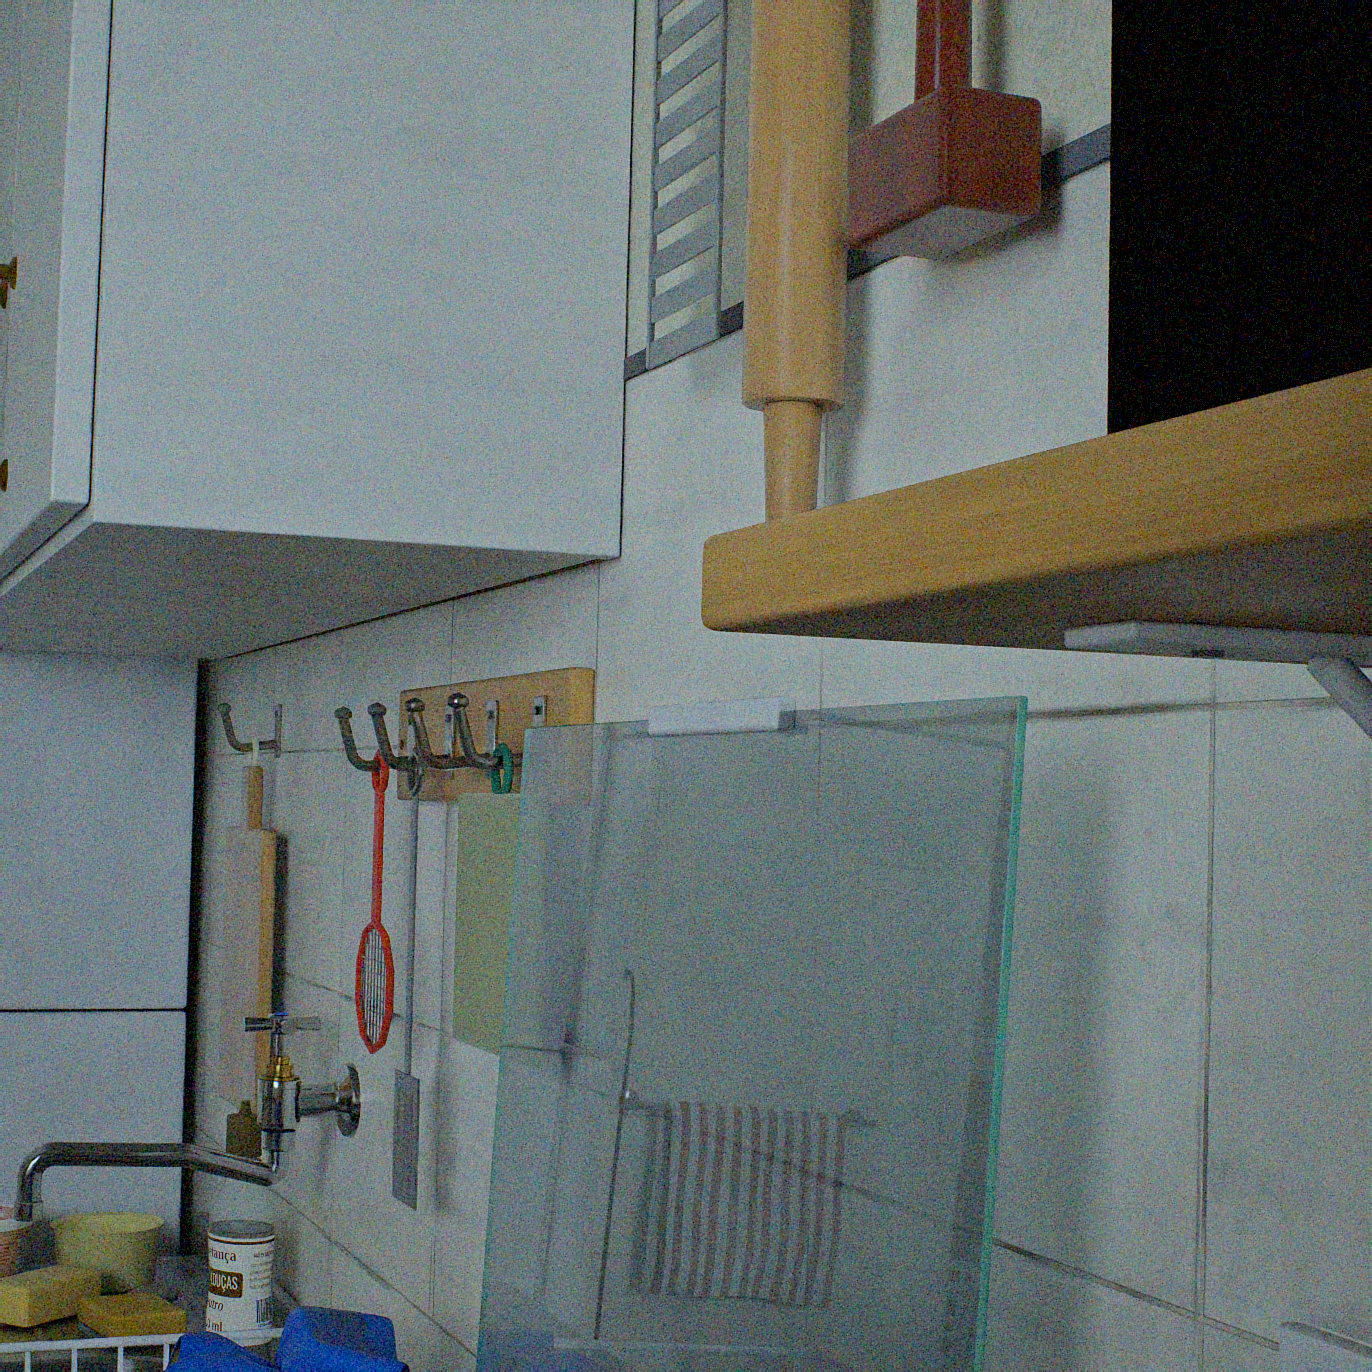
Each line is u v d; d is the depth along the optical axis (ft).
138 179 3.830
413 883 4.887
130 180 3.825
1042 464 1.116
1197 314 1.135
